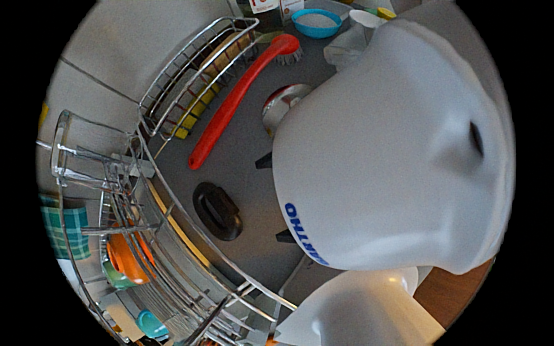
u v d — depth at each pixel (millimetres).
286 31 212
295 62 195
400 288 53
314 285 85
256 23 131
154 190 193
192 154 180
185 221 183
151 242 94
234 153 186
